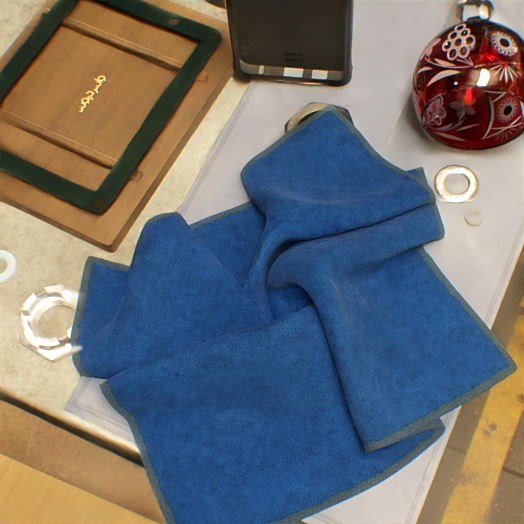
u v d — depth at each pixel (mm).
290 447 550
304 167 629
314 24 628
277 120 660
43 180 627
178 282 589
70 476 555
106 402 573
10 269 618
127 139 648
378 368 553
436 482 1409
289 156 634
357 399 536
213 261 592
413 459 543
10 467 532
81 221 620
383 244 579
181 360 551
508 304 1532
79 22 689
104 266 602
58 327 599
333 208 587
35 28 698
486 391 1468
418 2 700
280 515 533
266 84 675
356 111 659
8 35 712
